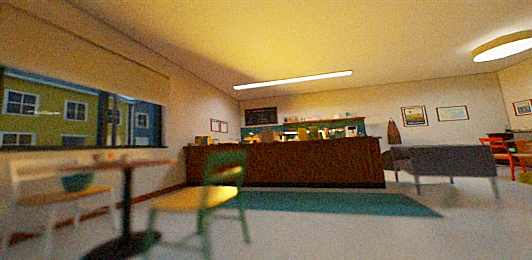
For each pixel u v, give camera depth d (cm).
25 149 126.1
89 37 172.7
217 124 388.6
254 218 142.0
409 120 409.5
